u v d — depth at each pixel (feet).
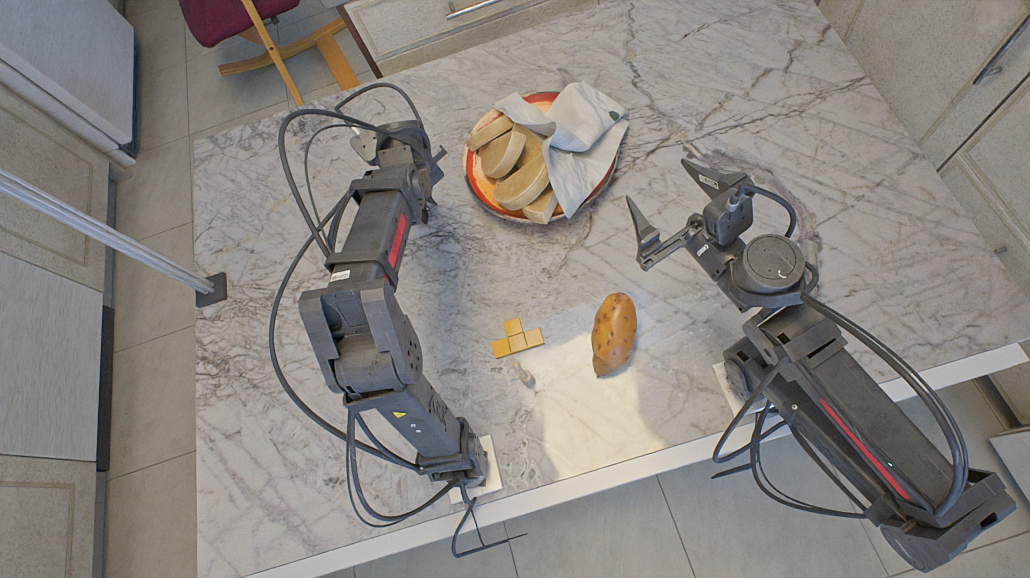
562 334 3.032
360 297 1.662
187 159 7.251
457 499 2.730
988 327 2.702
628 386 2.866
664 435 2.745
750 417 2.714
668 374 2.857
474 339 3.102
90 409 5.491
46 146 6.058
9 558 4.340
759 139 3.311
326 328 1.661
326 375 1.727
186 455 5.639
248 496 2.957
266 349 3.286
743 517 4.635
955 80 3.787
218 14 5.628
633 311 2.751
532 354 3.014
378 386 1.745
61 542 4.775
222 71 7.342
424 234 3.424
